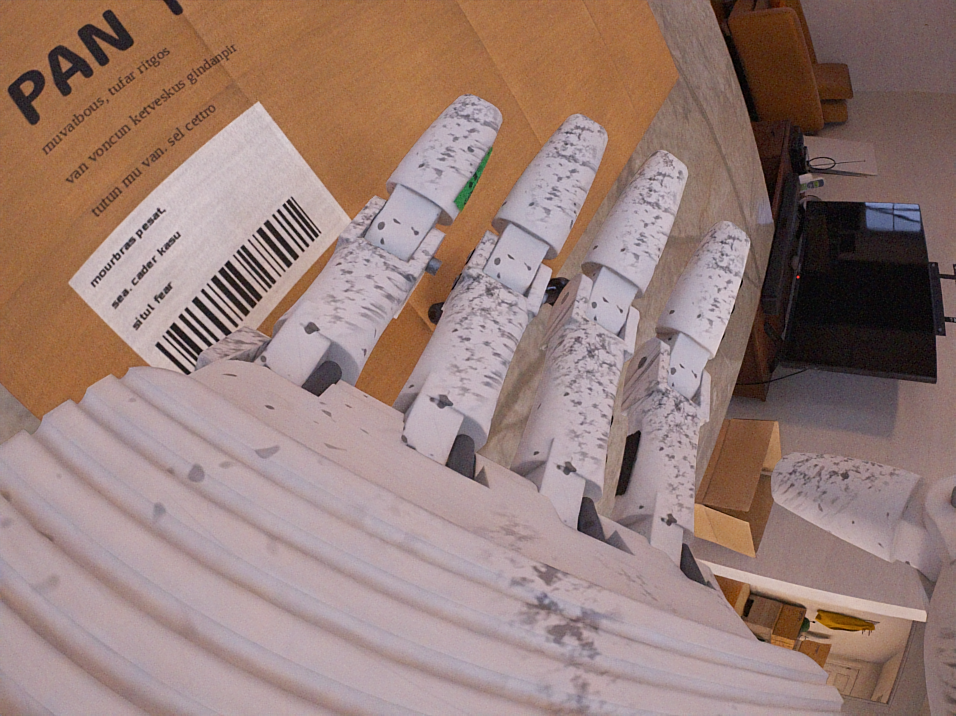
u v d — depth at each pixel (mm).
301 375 59
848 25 2329
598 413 77
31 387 88
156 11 94
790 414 1568
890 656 4404
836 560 1148
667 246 334
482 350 74
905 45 2116
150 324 112
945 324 1359
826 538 1212
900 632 3685
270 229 134
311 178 141
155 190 108
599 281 94
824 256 1601
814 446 1436
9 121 72
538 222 88
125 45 91
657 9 317
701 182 382
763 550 1311
